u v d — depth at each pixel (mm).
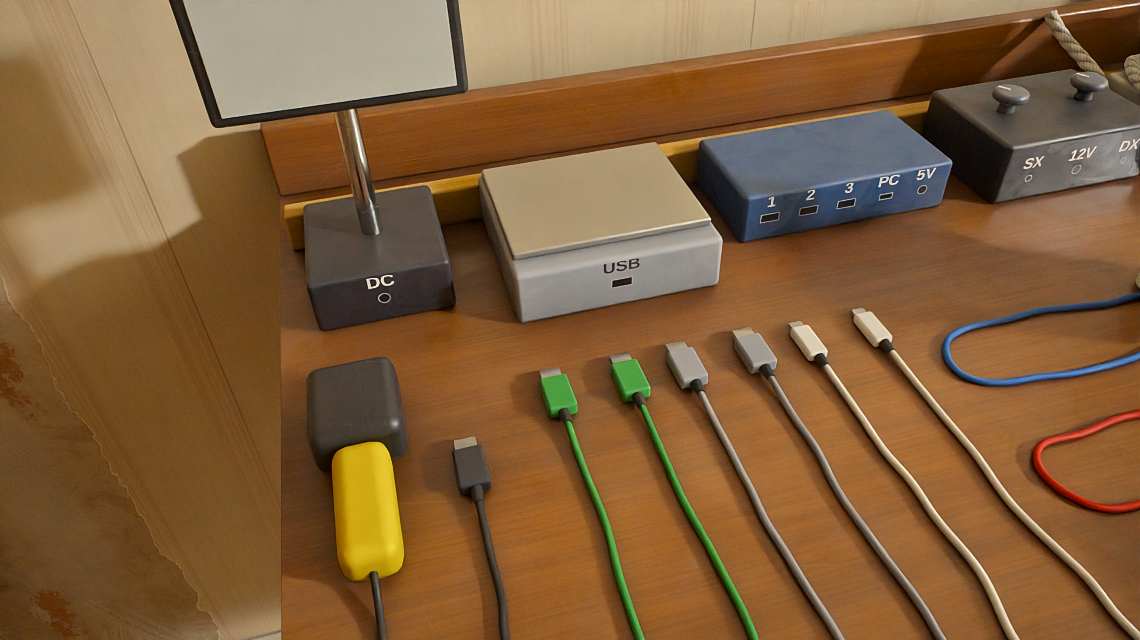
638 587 393
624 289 544
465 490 433
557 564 404
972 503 425
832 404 480
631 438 464
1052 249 587
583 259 526
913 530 413
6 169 644
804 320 536
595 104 691
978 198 640
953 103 653
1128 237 596
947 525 415
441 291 543
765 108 738
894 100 769
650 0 698
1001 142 608
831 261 584
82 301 731
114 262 716
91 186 670
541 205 564
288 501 437
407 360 518
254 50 454
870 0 753
